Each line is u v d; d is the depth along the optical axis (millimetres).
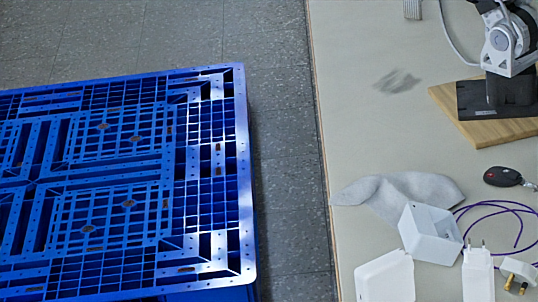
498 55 2086
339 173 2047
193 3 4875
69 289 3074
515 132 2068
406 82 2291
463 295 1684
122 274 3103
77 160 3614
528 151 2039
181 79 3985
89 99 3937
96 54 4574
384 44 2435
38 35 4776
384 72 2335
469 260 1663
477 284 1666
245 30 4608
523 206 1906
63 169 3606
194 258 3133
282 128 3948
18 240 3351
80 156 3632
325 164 2078
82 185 3503
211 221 3259
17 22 4904
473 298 1680
